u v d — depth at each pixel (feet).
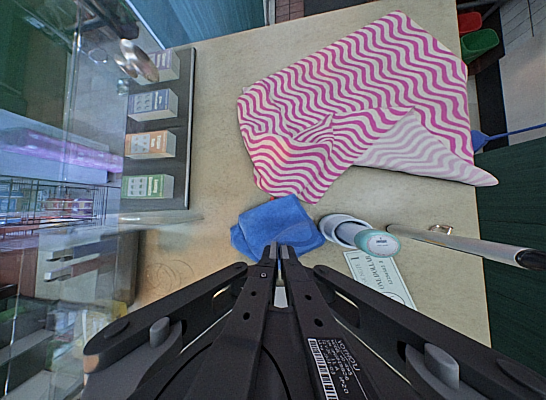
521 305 1.965
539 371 1.830
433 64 0.567
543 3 2.281
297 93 0.658
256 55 0.717
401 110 0.518
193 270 0.695
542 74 2.292
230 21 2.200
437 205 0.536
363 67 0.614
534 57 2.364
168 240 0.732
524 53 2.461
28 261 5.059
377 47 0.610
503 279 2.124
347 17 0.648
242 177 0.684
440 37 0.574
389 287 0.541
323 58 0.648
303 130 0.585
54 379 3.051
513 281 2.033
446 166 0.502
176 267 0.712
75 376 3.035
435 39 0.572
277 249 0.317
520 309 1.974
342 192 0.599
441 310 0.511
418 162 0.515
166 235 0.736
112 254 0.667
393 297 0.536
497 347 2.185
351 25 0.642
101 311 0.476
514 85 2.567
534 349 1.866
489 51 2.867
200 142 0.739
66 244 4.837
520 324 1.974
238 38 0.743
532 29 2.382
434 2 0.587
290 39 0.690
